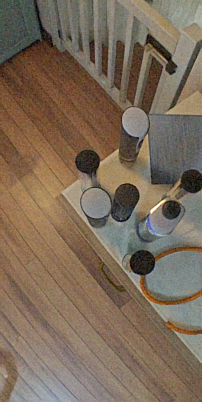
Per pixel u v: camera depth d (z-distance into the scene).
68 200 0.926
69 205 0.926
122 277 0.890
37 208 1.791
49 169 1.832
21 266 1.733
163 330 0.862
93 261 1.742
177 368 1.631
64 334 1.667
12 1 1.488
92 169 0.694
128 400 1.594
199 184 0.689
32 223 1.777
